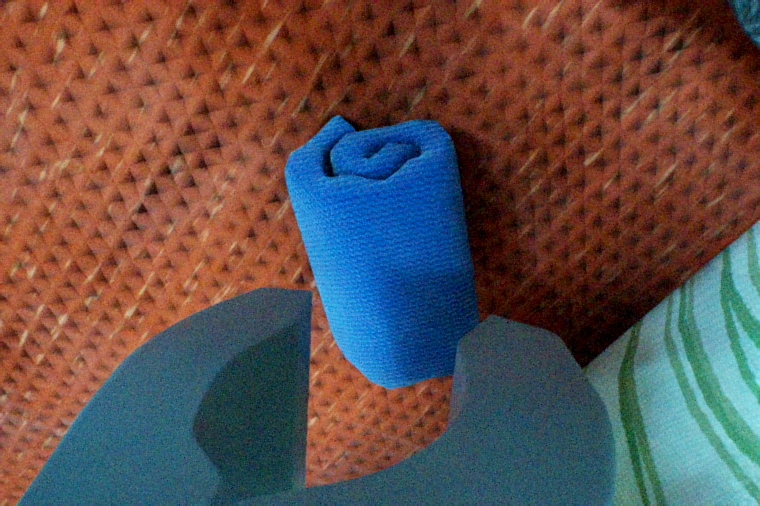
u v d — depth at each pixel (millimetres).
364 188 228
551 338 160
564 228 307
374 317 254
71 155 268
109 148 268
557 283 325
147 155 271
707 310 236
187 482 101
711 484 229
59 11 238
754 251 230
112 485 100
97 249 293
